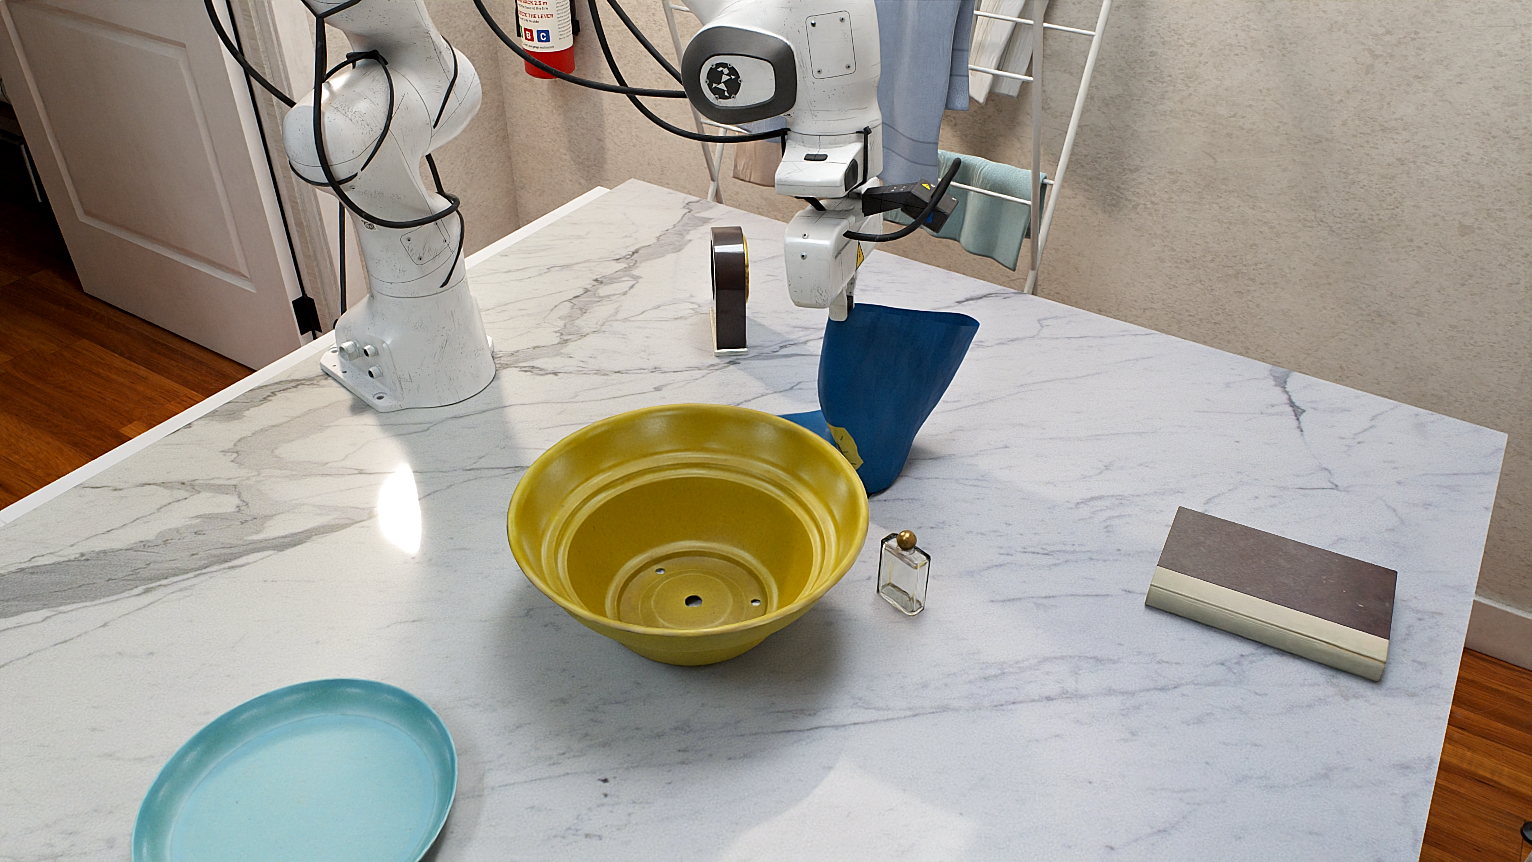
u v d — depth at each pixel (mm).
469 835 907
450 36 2544
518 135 2781
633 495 1144
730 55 1009
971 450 1318
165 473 1270
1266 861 895
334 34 2289
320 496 1241
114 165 2663
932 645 1074
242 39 2229
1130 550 1183
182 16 2229
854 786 947
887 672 1047
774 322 1543
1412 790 949
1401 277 1854
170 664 1047
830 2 983
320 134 1118
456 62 1243
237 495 1241
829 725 998
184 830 901
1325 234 1884
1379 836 913
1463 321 1837
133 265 2856
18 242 3333
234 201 2460
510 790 941
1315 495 1258
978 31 1929
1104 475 1283
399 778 942
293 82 2229
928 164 1669
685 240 1734
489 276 1638
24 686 1024
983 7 1905
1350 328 1939
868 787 946
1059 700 1022
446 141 1275
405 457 1298
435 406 1375
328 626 1087
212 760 951
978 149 2143
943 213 1055
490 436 1331
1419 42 1678
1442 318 1852
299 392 1400
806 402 1392
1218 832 915
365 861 880
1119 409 1387
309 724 986
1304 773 962
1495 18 1614
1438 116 1712
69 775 949
